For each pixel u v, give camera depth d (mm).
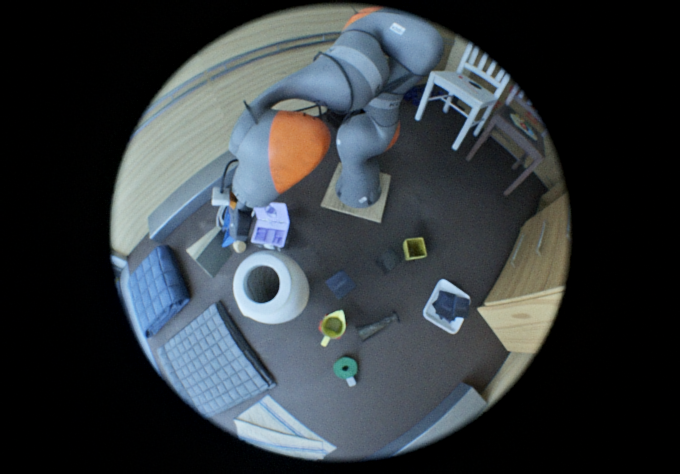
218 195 335
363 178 798
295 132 248
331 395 633
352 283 831
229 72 641
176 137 701
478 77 1115
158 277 687
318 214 965
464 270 856
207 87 626
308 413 589
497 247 905
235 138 244
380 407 604
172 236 903
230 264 854
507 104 851
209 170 969
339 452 490
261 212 836
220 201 336
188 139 770
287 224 861
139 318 585
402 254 890
